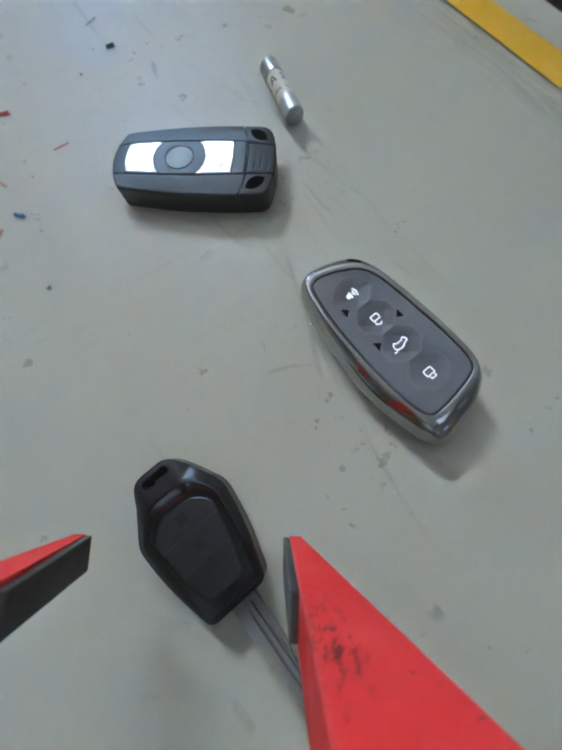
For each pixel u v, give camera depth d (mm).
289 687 105
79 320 142
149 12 191
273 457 123
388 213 148
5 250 154
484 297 135
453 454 120
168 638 110
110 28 189
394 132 159
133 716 105
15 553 120
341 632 51
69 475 126
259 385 131
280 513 118
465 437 122
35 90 180
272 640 102
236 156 144
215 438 126
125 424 130
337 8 183
